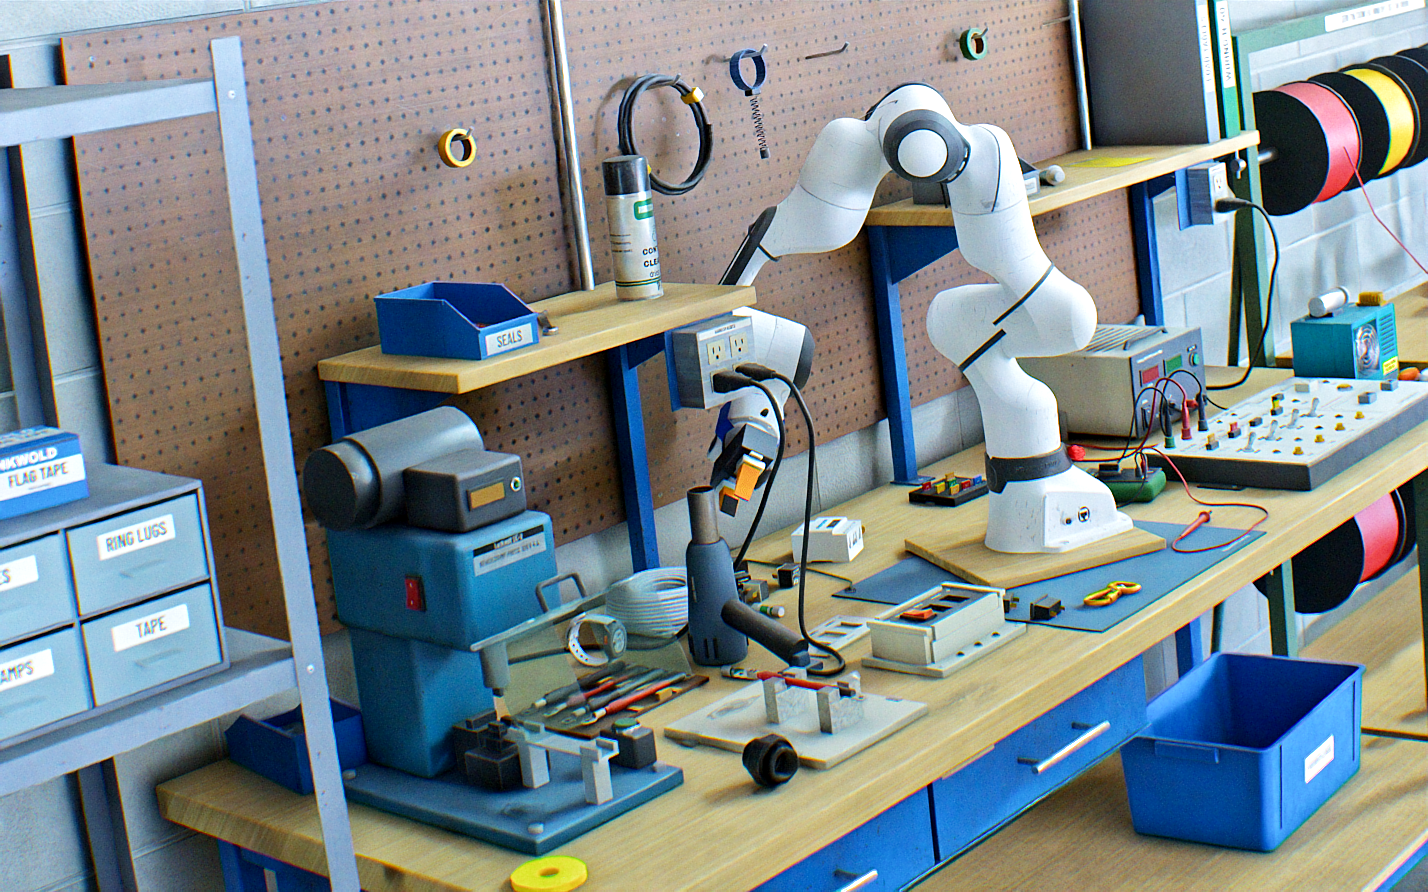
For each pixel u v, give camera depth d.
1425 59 4.995
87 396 2.654
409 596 2.501
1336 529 4.416
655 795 2.498
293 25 2.902
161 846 2.681
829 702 2.613
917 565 3.300
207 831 2.592
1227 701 4.172
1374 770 3.993
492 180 3.156
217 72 2.222
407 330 2.870
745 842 2.347
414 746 2.565
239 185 2.235
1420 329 4.421
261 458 2.818
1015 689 2.734
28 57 2.620
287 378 2.859
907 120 3.122
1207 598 3.075
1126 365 3.877
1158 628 2.971
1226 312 4.774
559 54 3.239
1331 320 4.044
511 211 3.181
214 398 2.768
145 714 2.104
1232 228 4.810
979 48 4.016
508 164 3.181
